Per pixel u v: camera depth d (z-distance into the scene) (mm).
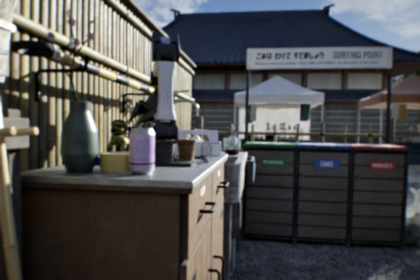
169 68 1162
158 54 1152
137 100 2017
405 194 2853
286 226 2997
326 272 2435
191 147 1320
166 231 840
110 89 1651
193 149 1331
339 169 2916
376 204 2886
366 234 2905
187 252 851
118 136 1261
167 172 966
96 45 1499
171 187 812
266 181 3006
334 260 2657
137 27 1961
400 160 2844
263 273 2410
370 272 2428
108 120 1641
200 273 1048
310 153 2945
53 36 853
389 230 2877
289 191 2982
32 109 1090
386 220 2878
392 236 2875
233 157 2363
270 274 2389
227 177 1792
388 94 3274
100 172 945
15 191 814
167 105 1159
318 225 2959
